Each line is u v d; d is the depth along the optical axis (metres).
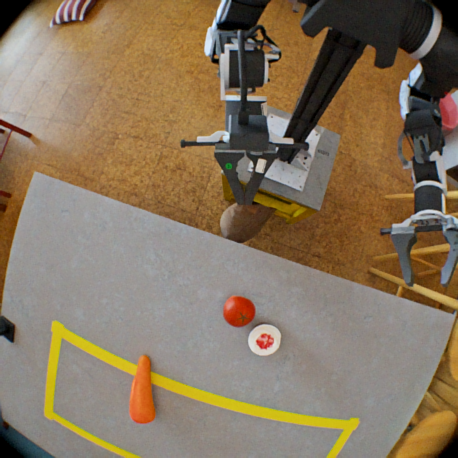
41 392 0.538
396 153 1.426
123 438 0.531
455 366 0.589
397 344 0.553
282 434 0.535
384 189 1.407
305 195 0.923
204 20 1.507
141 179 1.408
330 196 1.402
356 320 0.559
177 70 1.466
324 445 0.530
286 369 0.551
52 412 0.532
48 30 1.533
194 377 0.549
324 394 0.544
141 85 1.458
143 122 1.436
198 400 0.544
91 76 1.471
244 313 0.510
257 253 0.572
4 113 1.461
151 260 0.570
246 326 0.559
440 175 0.333
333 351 0.554
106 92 1.457
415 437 0.567
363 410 0.538
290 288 0.566
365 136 1.433
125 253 0.571
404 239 0.358
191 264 0.570
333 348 0.554
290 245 1.381
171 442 0.532
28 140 1.436
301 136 0.713
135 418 0.479
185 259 0.571
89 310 0.560
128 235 0.575
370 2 0.205
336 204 1.399
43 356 0.548
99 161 1.418
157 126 1.433
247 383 0.548
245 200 0.399
